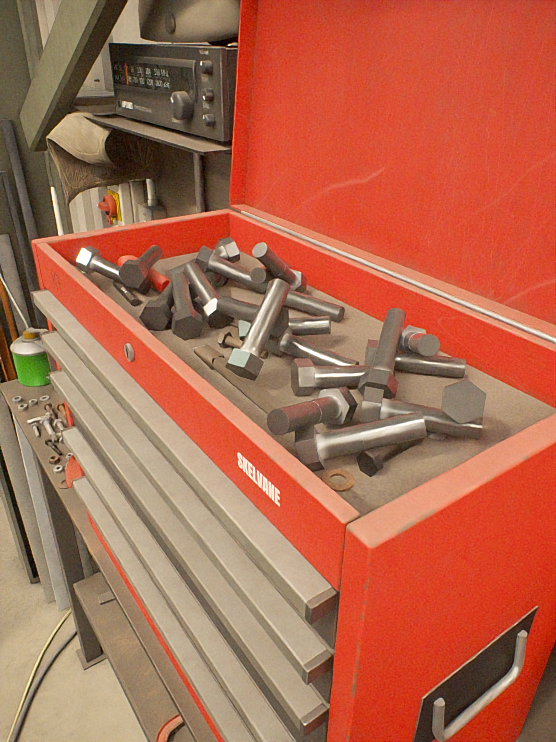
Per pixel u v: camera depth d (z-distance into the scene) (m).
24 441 1.566
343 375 0.543
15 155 1.585
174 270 0.781
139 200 1.649
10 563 2.214
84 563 2.116
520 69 0.537
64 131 1.259
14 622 1.992
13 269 1.703
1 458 1.948
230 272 0.749
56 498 1.535
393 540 0.326
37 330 1.353
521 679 0.611
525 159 0.549
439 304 0.613
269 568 0.389
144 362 0.537
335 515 0.337
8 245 1.678
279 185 0.862
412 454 0.472
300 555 0.391
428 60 0.615
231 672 0.558
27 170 1.635
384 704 0.419
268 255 0.681
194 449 0.490
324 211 0.792
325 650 0.399
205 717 0.726
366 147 0.709
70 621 1.998
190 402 0.471
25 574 2.169
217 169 1.288
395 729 0.454
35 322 1.825
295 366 0.538
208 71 0.861
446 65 0.599
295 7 0.763
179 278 0.686
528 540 0.451
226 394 0.549
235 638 0.488
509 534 0.423
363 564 0.326
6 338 1.794
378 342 0.558
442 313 0.613
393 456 0.459
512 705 0.634
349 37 0.698
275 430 0.428
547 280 0.554
